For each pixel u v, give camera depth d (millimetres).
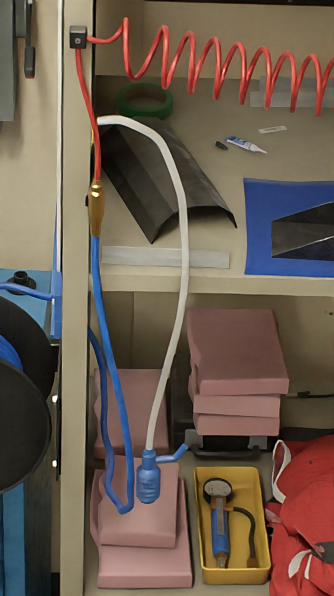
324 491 3198
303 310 3808
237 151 3000
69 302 2729
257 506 3291
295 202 2876
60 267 2779
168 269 2715
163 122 2986
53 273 2765
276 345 3358
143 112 3050
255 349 3345
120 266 2716
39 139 3546
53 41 3416
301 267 2729
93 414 3478
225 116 3093
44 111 3508
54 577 4269
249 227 2813
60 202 2698
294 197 2888
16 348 3003
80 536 3024
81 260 2682
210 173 2941
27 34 3280
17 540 3353
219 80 2405
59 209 2699
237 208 2859
